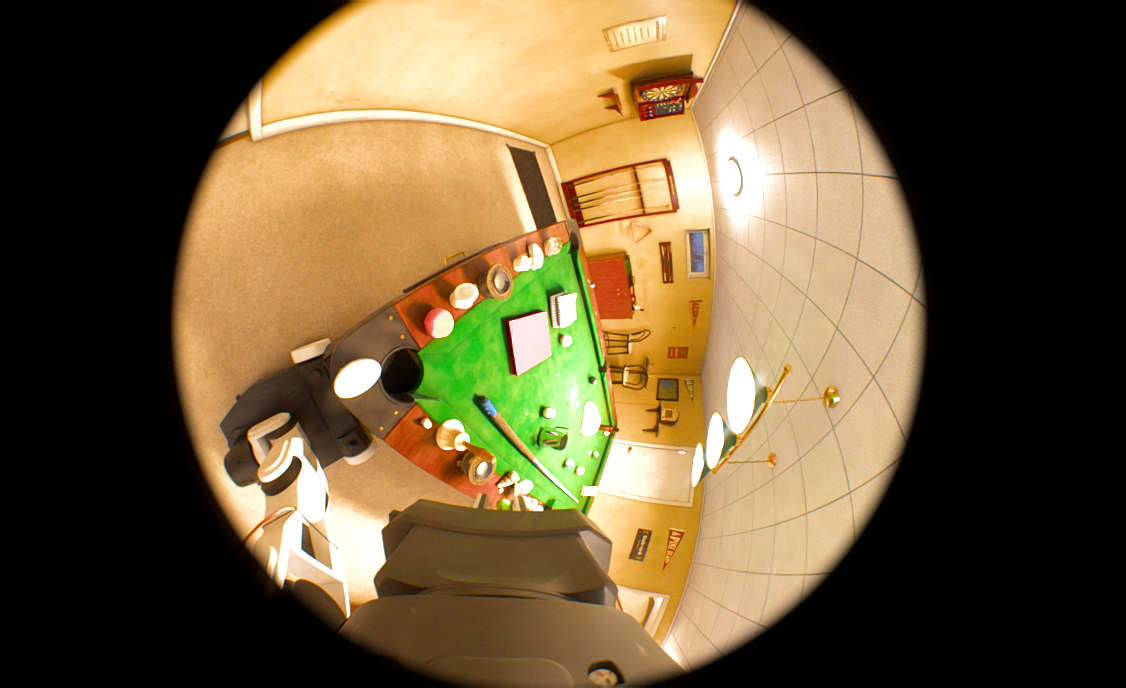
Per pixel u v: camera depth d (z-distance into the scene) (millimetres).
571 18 287
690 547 1157
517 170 1872
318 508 141
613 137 1975
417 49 274
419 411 360
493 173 1575
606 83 961
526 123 1527
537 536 61
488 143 1473
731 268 1732
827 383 360
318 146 377
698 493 1727
